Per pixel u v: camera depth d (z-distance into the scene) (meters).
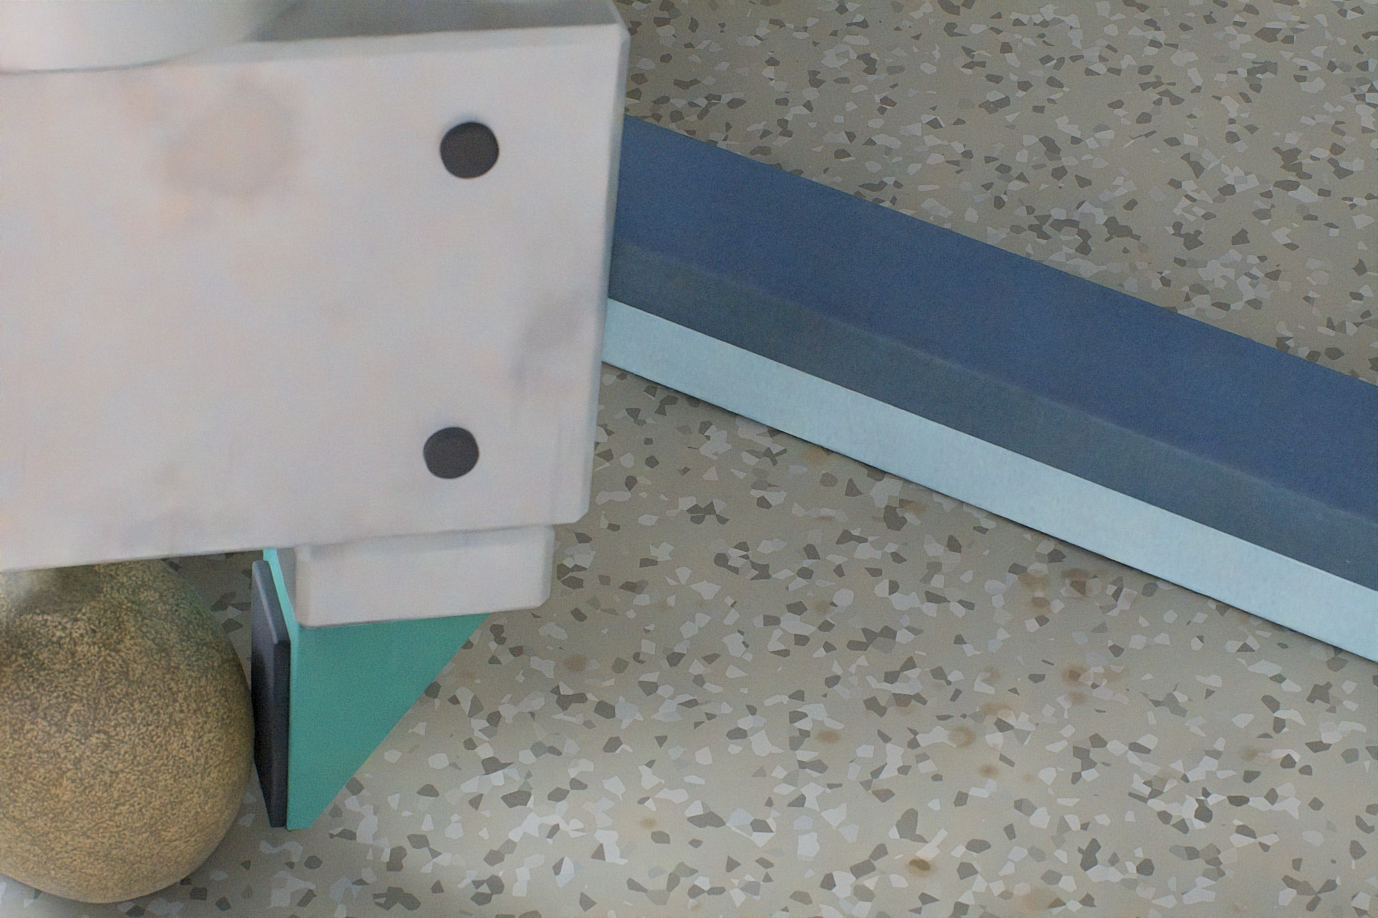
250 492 0.364
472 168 0.345
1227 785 0.439
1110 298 0.476
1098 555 0.466
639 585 0.464
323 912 0.427
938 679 0.452
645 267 0.485
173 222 0.341
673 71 0.537
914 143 0.524
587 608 0.461
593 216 0.354
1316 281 0.503
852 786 0.440
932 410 0.471
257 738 0.418
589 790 0.440
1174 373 0.466
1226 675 0.451
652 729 0.446
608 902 0.428
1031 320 0.473
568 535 0.470
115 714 0.393
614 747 0.444
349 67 0.336
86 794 0.395
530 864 0.432
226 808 0.411
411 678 0.400
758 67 0.537
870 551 0.467
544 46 0.341
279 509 0.366
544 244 0.355
